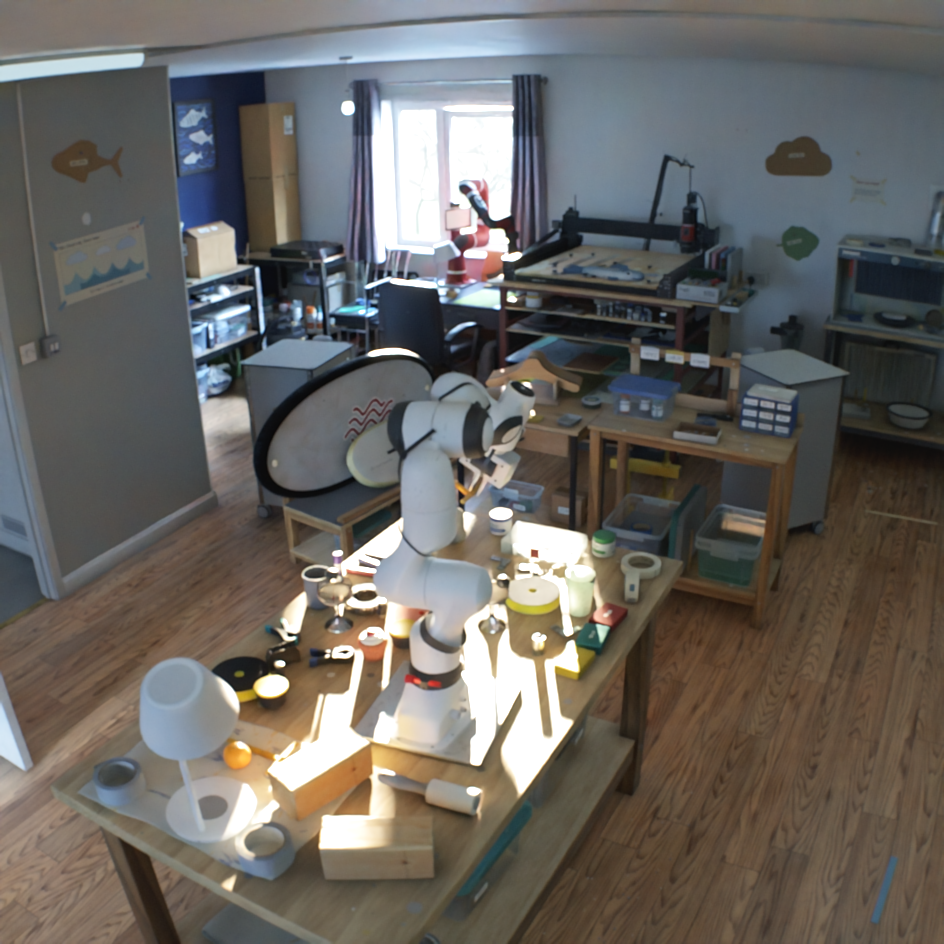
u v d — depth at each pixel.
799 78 5.244
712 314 5.444
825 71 5.145
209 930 2.146
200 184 6.812
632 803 2.959
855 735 3.192
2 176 3.450
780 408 3.696
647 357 4.033
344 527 4.131
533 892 2.328
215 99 6.722
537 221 6.336
